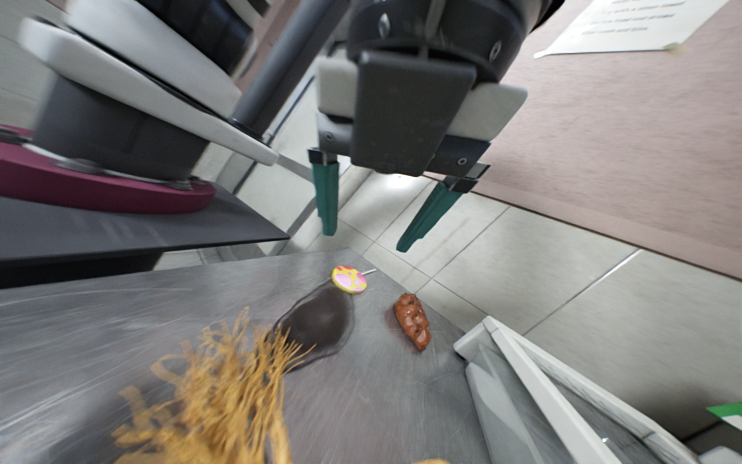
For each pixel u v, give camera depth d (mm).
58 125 130
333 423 84
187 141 179
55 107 127
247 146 218
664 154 246
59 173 124
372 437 87
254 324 112
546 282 275
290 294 155
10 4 617
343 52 857
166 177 187
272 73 233
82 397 58
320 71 51
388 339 163
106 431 55
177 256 852
